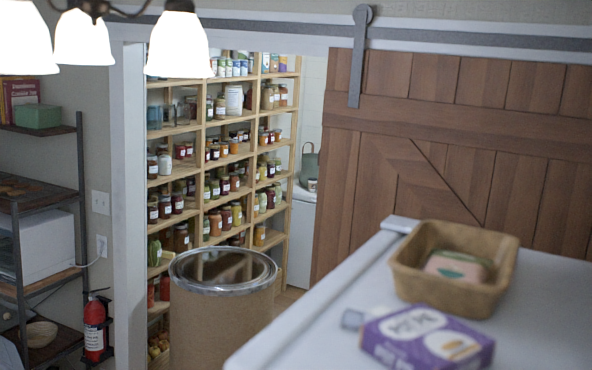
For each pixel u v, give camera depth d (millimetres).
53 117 2646
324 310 954
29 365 2703
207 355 2810
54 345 2880
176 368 2940
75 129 2677
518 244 1091
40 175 2931
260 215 4188
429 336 785
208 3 2220
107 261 2826
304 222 4615
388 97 1892
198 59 1079
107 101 2592
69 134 2760
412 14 1854
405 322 820
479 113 1763
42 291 2657
